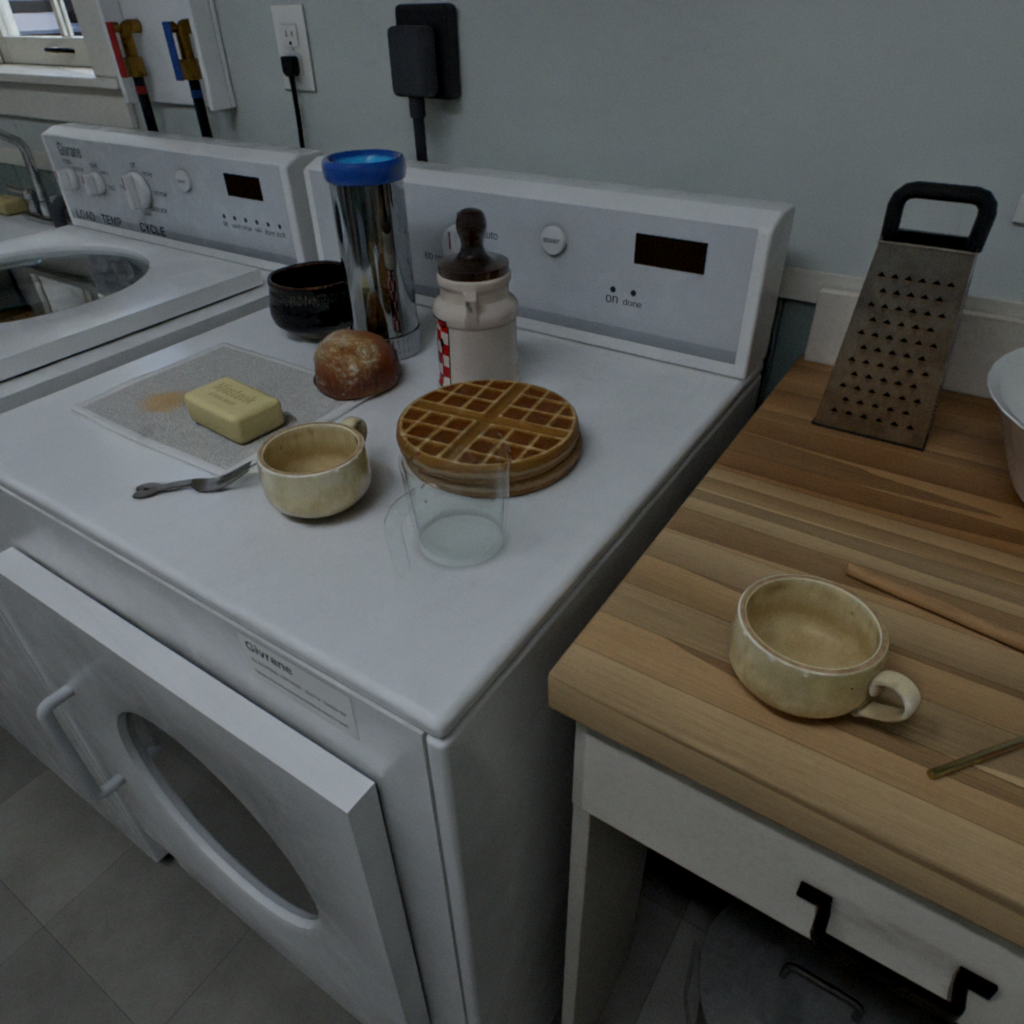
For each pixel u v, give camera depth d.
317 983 1.112
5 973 1.174
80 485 0.680
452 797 0.498
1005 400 0.652
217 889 0.994
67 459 0.719
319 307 0.904
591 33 0.868
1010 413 0.586
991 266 0.764
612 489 0.655
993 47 0.677
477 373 0.784
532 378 0.846
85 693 0.824
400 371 0.831
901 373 0.705
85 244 1.260
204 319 1.024
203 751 0.664
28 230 1.688
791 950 0.857
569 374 0.852
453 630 0.515
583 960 0.834
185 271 1.115
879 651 0.434
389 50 0.959
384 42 1.029
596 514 0.625
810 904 0.492
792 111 0.793
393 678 0.480
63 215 1.508
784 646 0.502
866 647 0.472
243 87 1.222
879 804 0.415
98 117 1.460
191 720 0.633
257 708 0.606
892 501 0.656
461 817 0.522
